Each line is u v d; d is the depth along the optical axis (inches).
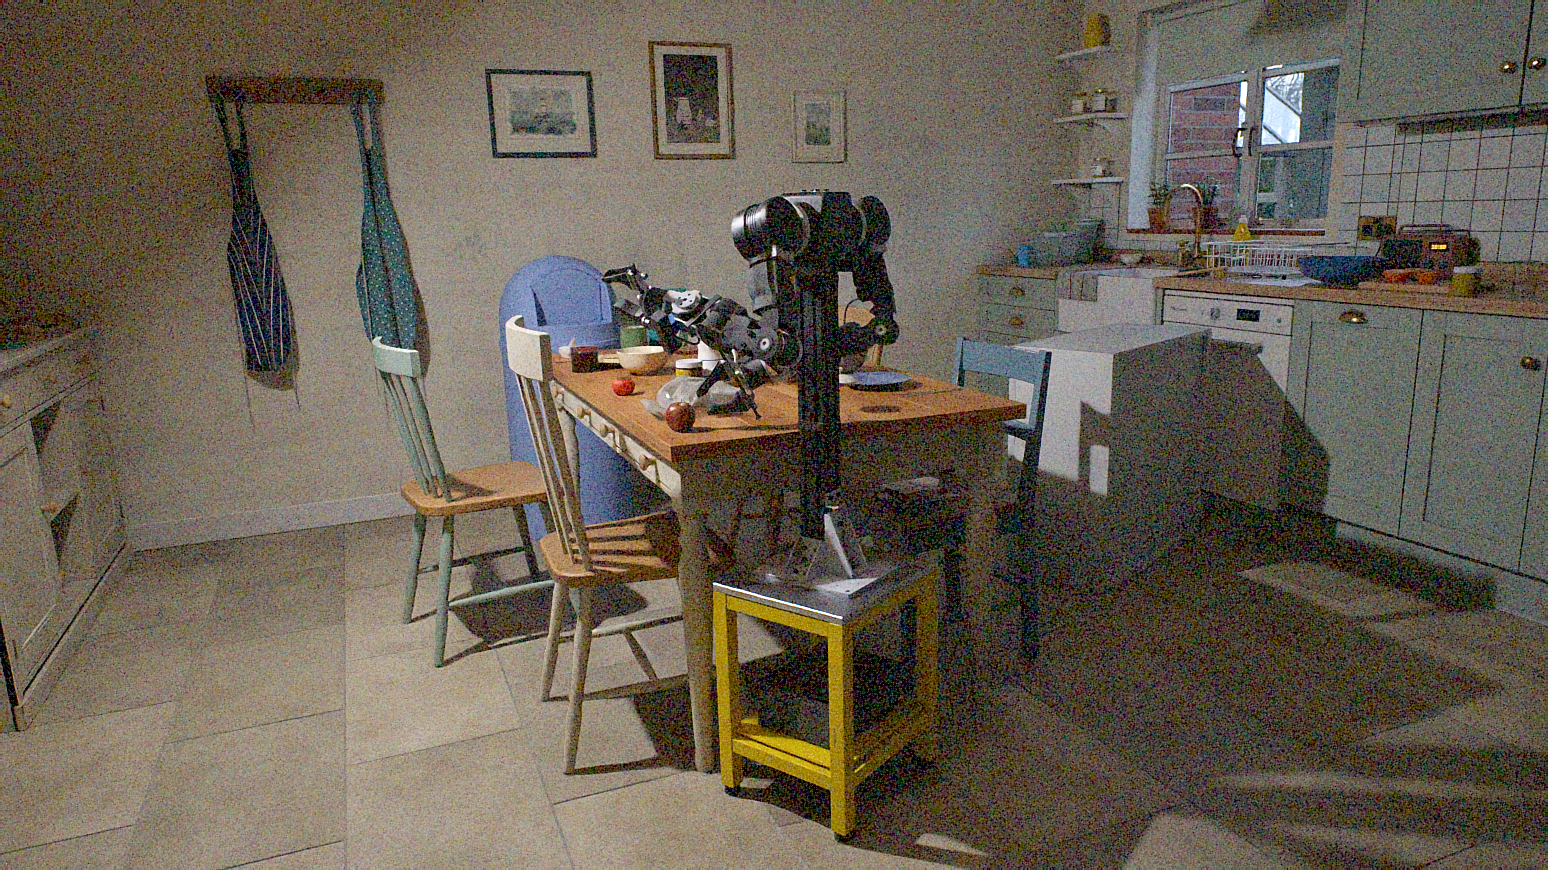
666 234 173.68
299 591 132.53
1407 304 118.60
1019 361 104.94
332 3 147.54
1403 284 121.47
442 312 161.70
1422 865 72.46
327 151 150.93
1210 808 79.82
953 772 85.91
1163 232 185.08
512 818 81.10
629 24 164.61
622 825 79.76
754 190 178.41
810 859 74.93
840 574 79.35
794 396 96.70
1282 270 143.28
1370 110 132.24
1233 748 88.42
